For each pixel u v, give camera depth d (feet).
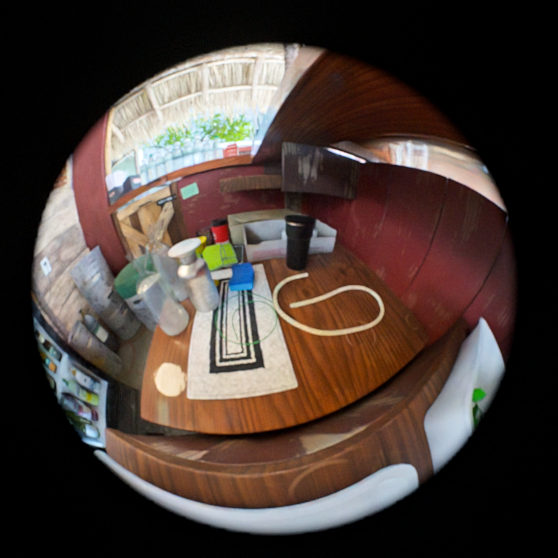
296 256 1.334
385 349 0.750
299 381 0.673
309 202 2.868
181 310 1.060
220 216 2.660
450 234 0.427
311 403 0.569
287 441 0.379
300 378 0.686
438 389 0.170
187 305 1.107
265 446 0.348
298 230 1.136
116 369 1.678
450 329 0.462
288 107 0.296
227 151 1.756
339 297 1.167
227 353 0.790
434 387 0.187
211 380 0.648
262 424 0.487
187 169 1.648
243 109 2.281
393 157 0.721
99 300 1.608
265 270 1.485
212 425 0.451
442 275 0.596
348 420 0.404
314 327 0.950
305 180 1.219
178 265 3.192
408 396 0.248
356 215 1.599
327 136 0.633
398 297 1.134
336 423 0.439
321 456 0.170
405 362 0.631
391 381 0.704
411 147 0.327
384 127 0.227
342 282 1.325
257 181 1.202
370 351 0.762
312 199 2.695
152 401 0.455
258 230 1.913
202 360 0.738
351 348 0.801
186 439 0.358
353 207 1.602
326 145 0.856
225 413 0.519
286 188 1.258
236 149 1.744
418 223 0.741
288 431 0.574
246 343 0.850
